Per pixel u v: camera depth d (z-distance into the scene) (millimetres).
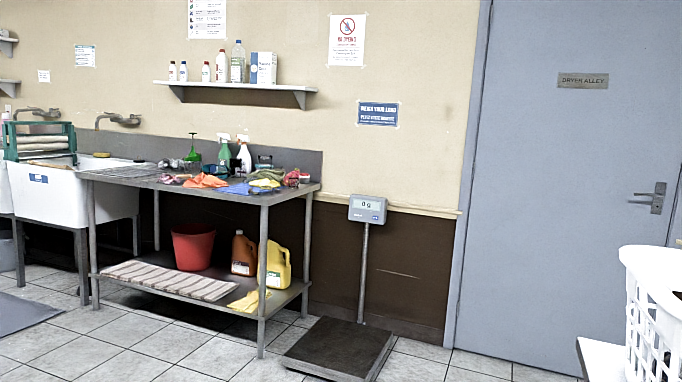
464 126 2335
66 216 2680
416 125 2428
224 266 2950
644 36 1991
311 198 2661
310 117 2657
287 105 2702
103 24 3146
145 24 3009
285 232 2842
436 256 2496
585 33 2073
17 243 2944
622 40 2024
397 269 2595
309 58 2603
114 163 3126
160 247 3260
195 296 2429
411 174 2479
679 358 657
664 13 1952
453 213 2407
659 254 937
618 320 2202
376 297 2672
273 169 2722
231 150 2888
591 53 2076
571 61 2111
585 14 2062
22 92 3564
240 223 2962
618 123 2078
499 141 2284
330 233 2723
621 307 2188
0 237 3379
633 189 2095
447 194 2421
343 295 2753
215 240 3061
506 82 2230
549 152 2205
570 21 2088
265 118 2772
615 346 1052
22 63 3514
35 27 3401
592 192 2161
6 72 3599
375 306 2683
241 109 2827
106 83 3218
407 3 2350
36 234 3762
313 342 2365
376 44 2444
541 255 2290
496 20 2205
